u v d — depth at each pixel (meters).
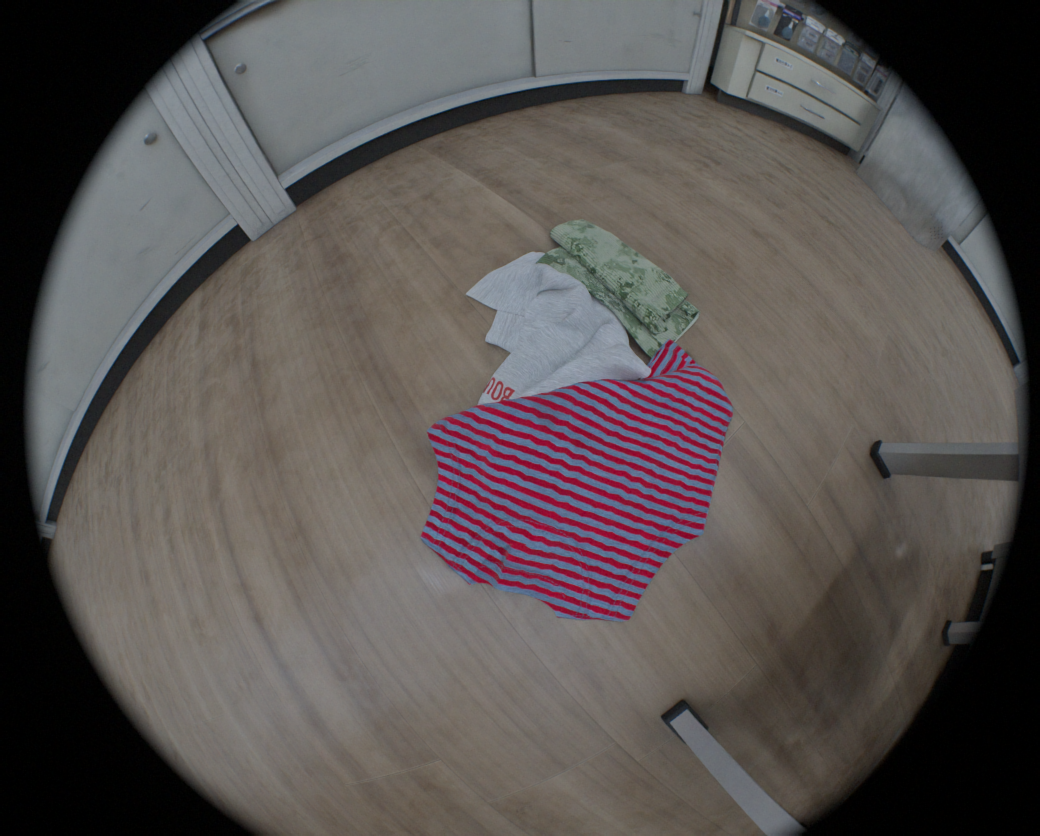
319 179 0.483
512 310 0.345
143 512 0.275
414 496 0.283
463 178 0.464
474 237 0.400
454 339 0.340
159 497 0.284
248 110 0.264
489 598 0.250
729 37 0.455
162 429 0.326
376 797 0.158
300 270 0.409
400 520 0.276
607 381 0.283
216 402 0.334
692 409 0.288
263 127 0.313
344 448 0.302
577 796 0.165
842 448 0.273
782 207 0.438
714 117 0.622
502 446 0.269
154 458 0.308
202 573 0.249
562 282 0.310
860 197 0.516
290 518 0.277
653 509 0.268
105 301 0.253
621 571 0.250
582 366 0.283
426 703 0.212
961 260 0.423
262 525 0.274
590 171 0.458
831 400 0.295
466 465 0.285
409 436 0.304
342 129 0.426
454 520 0.272
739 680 0.201
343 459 0.298
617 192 0.432
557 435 0.271
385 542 0.269
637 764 0.177
